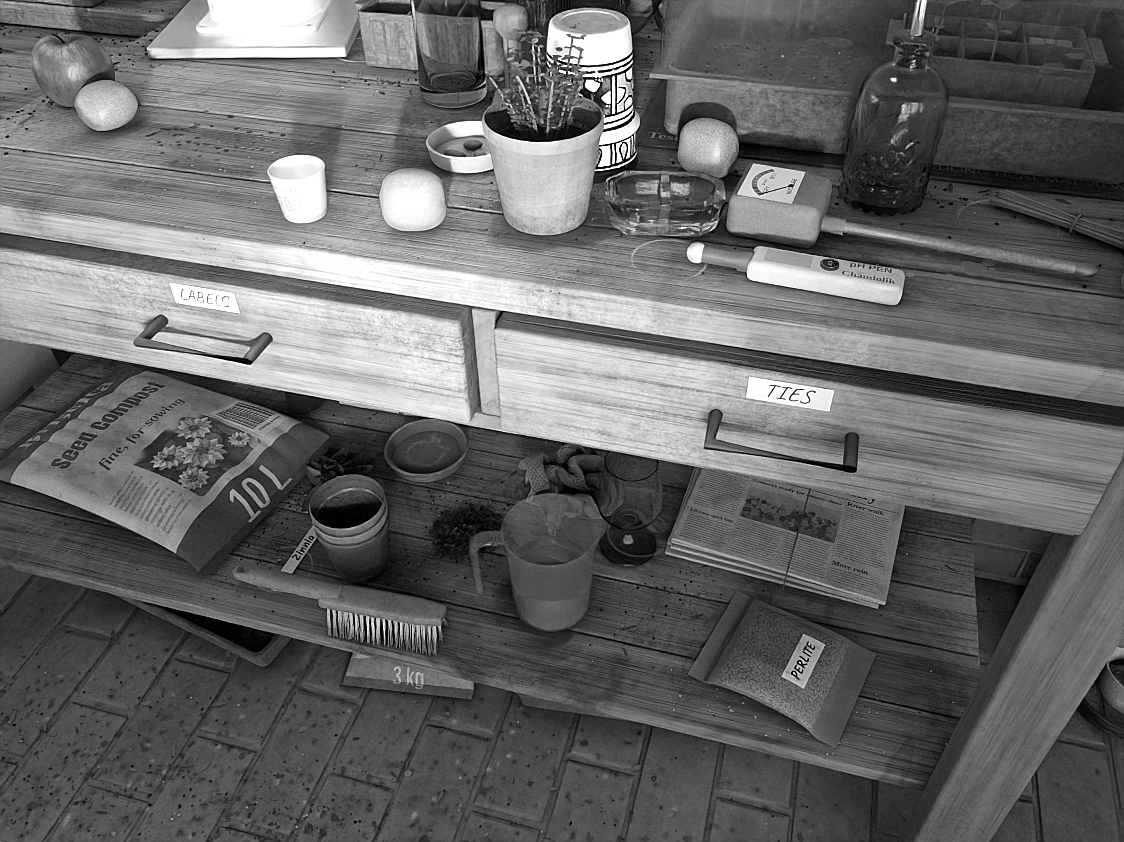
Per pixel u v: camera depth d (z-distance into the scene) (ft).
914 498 2.320
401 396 2.580
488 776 4.305
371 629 3.971
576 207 2.286
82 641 4.877
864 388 2.151
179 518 4.273
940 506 2.314
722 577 4.179
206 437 4.592
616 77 2.361
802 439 2.294
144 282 2.562
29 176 2.585
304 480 4.657
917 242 2.226
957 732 3.122
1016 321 2.037
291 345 2.567
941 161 2.529
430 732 4.473
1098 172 2.438
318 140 2.735
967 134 2.465
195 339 2.657
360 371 2.560
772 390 2.220
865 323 2.037
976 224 2.344
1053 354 1.950
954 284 2.146
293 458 4.659
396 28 3.031
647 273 2.193
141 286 2.576
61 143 2.737
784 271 2.113
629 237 2.314
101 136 2.769
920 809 3.449
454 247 2.287
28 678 4.715
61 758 4.393
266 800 4.230
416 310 2.393
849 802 4.197
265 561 4.286
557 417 2.471
